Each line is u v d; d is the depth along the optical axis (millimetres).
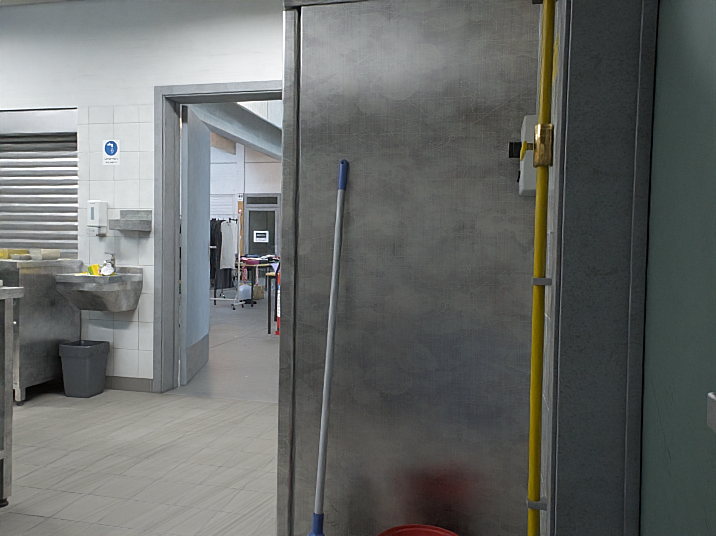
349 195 1736
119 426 3237
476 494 1670
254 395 3939
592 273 1119
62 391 3984
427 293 1687
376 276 1723
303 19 1754
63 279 3686
